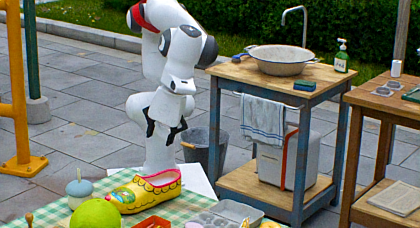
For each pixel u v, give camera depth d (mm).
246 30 6605
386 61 5722
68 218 2073
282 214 3399
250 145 4462
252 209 2083
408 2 3153
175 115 2032
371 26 5598
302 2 6039
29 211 3589
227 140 3847
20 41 3765
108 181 2316
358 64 5866
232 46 6331
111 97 5297
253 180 3647
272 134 3192
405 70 5720
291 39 6312
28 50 4628
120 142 4474
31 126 4716
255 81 3231
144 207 2117
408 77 3211
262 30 6301
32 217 1958
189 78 2002
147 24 2371
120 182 2311
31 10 4519
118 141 4489
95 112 4987
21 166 4031
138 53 6426
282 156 3477
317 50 6067
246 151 4366
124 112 4994
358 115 3006
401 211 3086
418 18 5372
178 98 2017
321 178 3678
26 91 5415
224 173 4061
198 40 1960
